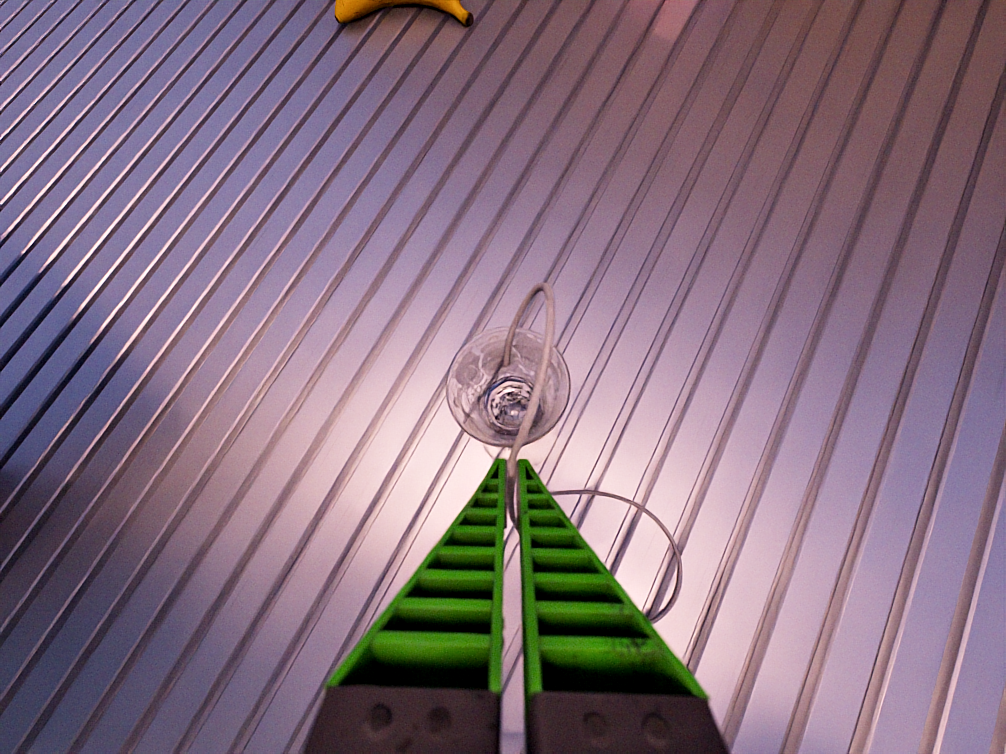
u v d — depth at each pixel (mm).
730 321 339
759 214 362
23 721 305
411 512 320
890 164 363
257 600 313
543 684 92
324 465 336
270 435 347
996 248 336
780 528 295
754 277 347
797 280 343
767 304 340
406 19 463
